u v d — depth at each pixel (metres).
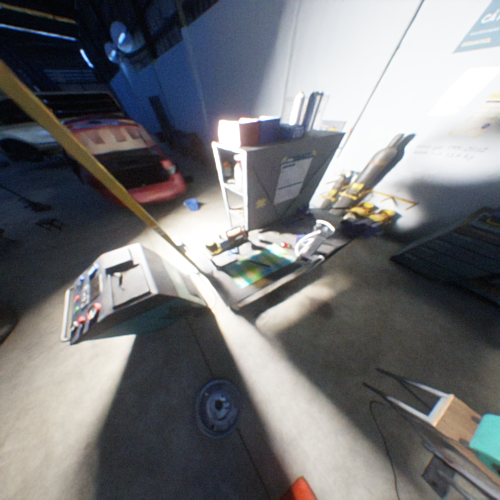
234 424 0.986
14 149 4.939
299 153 0.913
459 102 1.213
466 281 1.476
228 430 0.971
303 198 1.403
